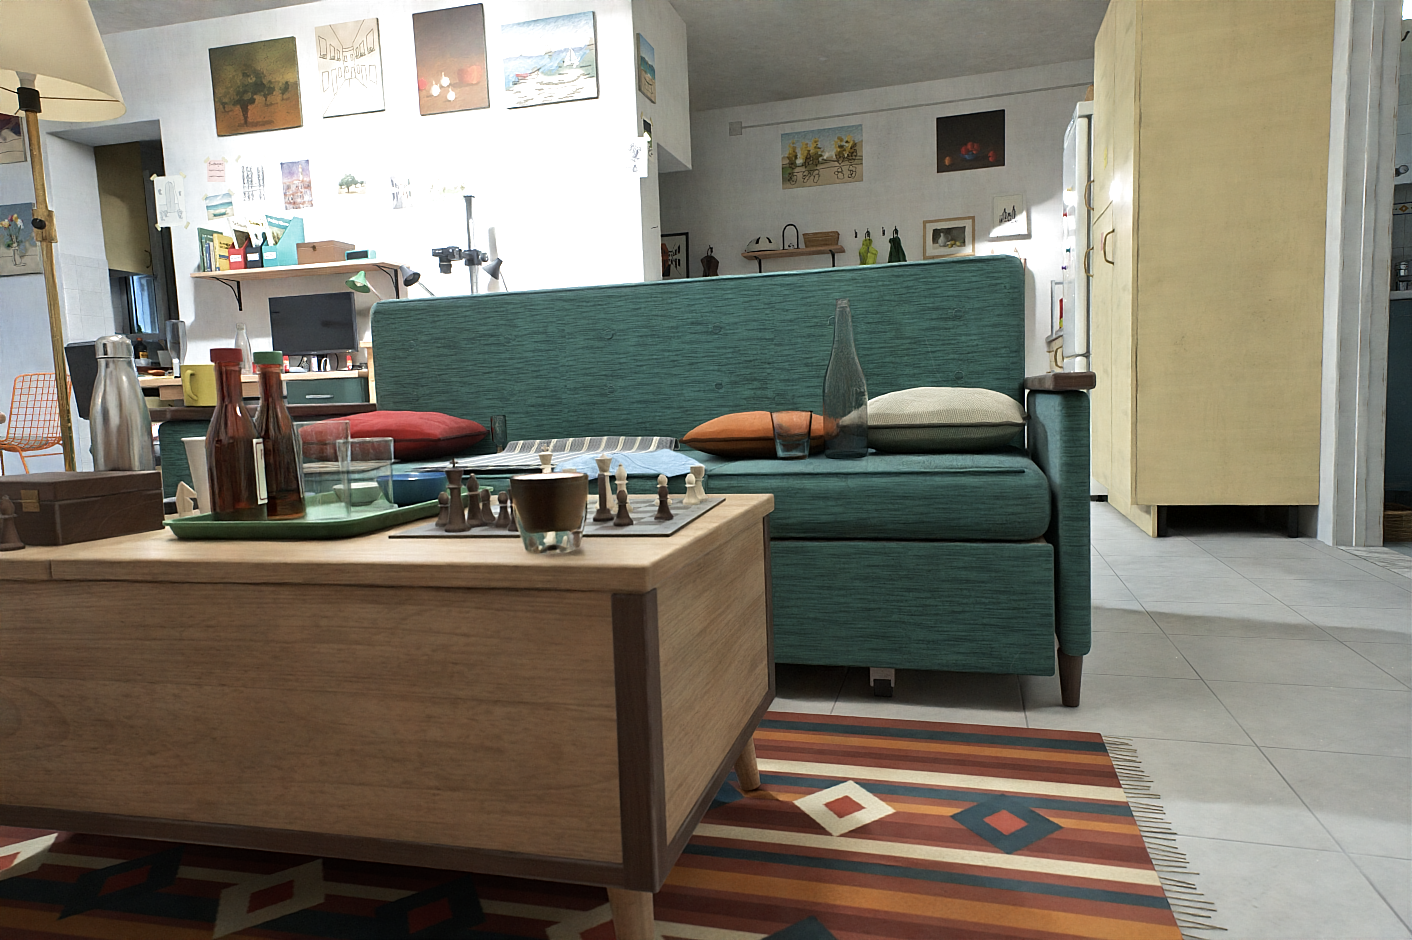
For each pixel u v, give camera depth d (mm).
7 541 1035
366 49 4846
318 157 5005
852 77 6336
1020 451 1988
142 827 979
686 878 1080
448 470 1006
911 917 987
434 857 885
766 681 1295
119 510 1121
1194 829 1170
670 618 879
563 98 4577
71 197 5616
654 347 2417
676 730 893
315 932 1006
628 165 4535
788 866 1098
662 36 4914
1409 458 3357
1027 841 1141
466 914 1025
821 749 1449
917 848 1131
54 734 1004
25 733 1015
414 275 4530
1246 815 1205
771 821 1214
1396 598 2324
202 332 5314
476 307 2553
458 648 861
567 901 1042
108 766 988
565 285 4684
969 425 1797
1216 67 3124
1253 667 1808
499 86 4683
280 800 932
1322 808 1221
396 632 878
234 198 5172
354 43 4861
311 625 904
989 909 998
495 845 869
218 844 954
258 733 932
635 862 827
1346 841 1135
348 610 891
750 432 1903
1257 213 3129
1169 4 3145
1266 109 3096
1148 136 3195
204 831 958
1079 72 6217
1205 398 3219
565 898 1048
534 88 4614
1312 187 3081
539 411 2525
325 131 4978
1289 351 3139
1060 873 1066
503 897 1056
